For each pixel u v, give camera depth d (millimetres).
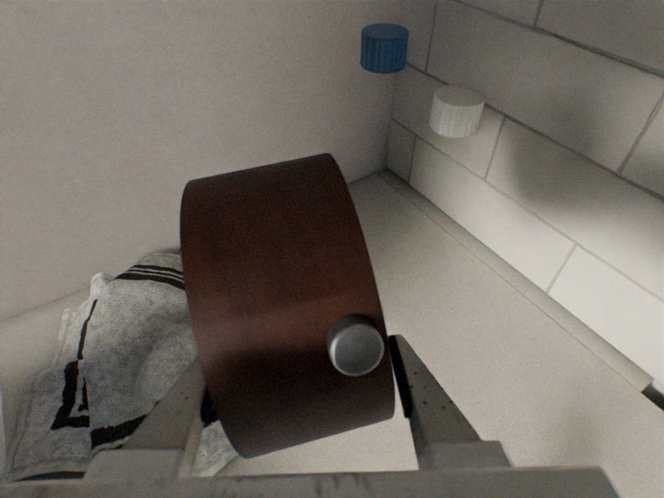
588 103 428
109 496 75
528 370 497
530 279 594
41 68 405
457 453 103
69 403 451
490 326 541
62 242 525
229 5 466
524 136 508
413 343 522
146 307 490
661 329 458
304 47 549
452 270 609
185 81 490
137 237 582
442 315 552
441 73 582
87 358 453
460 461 101
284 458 425
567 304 554
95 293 503
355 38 584
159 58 459
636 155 409
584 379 490
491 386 483
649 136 393
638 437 444
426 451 105
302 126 626
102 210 529
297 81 574
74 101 438
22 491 75
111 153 492
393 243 648
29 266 520
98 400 444
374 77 647
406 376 131
